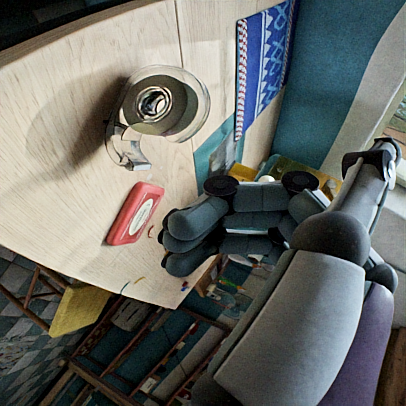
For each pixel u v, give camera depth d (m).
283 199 0.104
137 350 2.290
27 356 1.468
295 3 0.375
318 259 0.056
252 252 0.129
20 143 0.145
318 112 0.715
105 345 2.310
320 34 0.474
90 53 0.148
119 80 0.192
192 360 2.225
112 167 0.252
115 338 2.365
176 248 0.109
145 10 0.156
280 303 0.053
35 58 0.116
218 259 1.330
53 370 1.953
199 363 2.202
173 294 0.843
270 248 0.128
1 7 0.518
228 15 0.248
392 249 1.055
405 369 1.724
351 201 0.068
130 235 0.332
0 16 0.523
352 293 0.050
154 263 0.511
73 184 0.215
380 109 0.567
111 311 2.236
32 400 1.892
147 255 0.456
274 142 0.939
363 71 0.500
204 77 0.300
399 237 0.955
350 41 0.448
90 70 0.160
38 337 1.492
